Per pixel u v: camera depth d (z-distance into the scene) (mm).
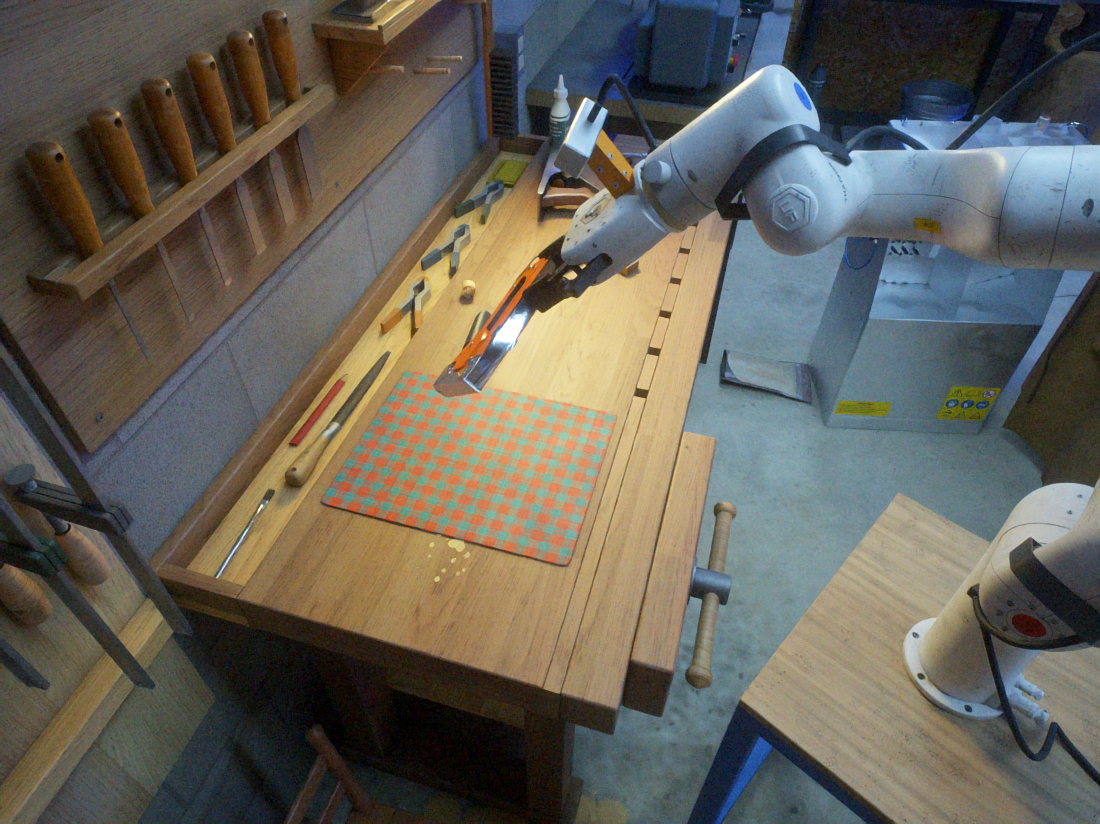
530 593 907
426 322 1285
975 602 716
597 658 848
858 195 607
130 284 802
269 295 1078
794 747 855
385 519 983
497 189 1695
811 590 1890
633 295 1342
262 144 885
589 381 1179
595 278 696
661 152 648
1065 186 497
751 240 3053
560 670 838
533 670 838
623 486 1027
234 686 1210
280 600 900
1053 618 641
